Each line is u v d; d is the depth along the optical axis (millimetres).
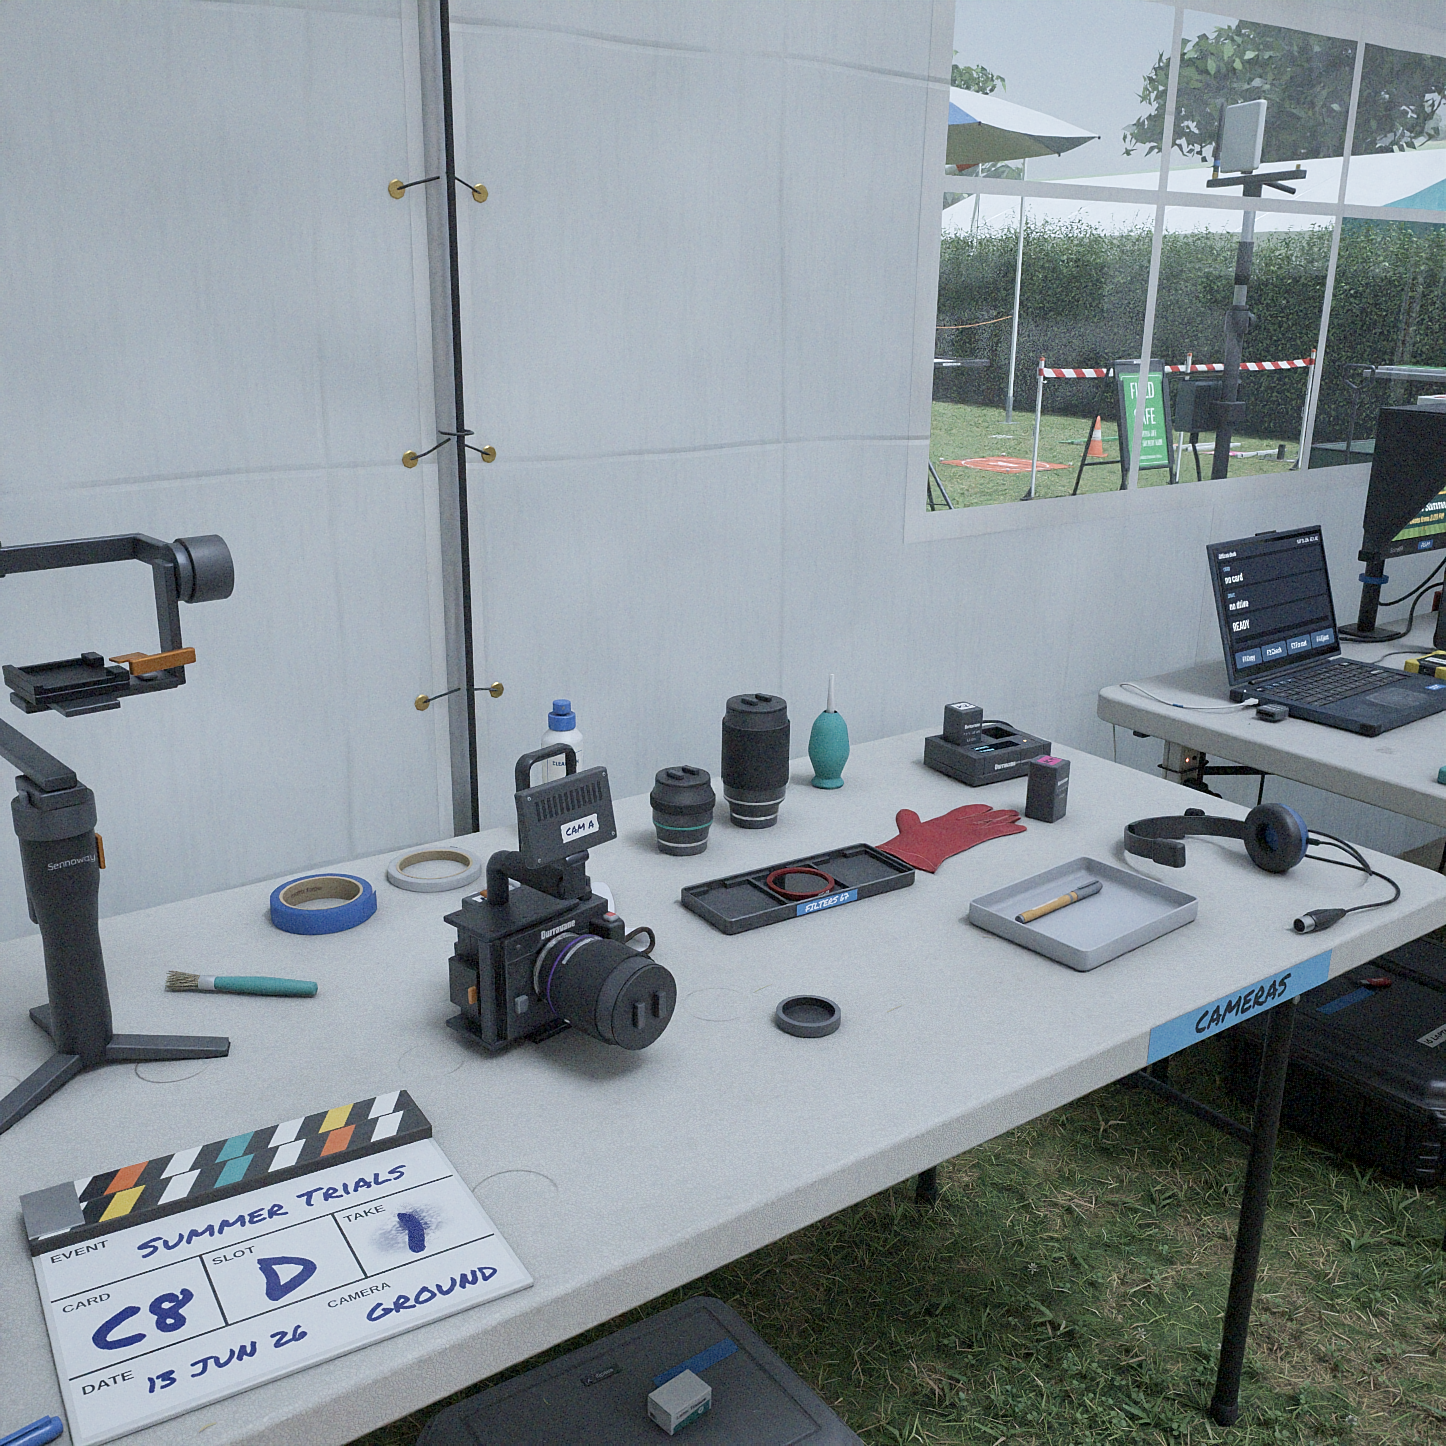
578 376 1738
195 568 1148
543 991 1207
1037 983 1359
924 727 2258
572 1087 1174
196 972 1354
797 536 2004
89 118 1362
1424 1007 2447
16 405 1384
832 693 1841
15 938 1511
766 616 2008
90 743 1506
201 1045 1207
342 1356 880
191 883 1610
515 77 1598
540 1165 1071
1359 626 2728
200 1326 895
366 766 1702
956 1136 1155
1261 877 1610
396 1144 1080
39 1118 1120
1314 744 2076
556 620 1806
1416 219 2707
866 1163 1096
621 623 1869
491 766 1804
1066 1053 1237
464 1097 1157
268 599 1582
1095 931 1458
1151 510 2458
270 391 1528
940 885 1575
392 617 1674
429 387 1630
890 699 2196
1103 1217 2206
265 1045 1230
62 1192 1003
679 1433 1563
